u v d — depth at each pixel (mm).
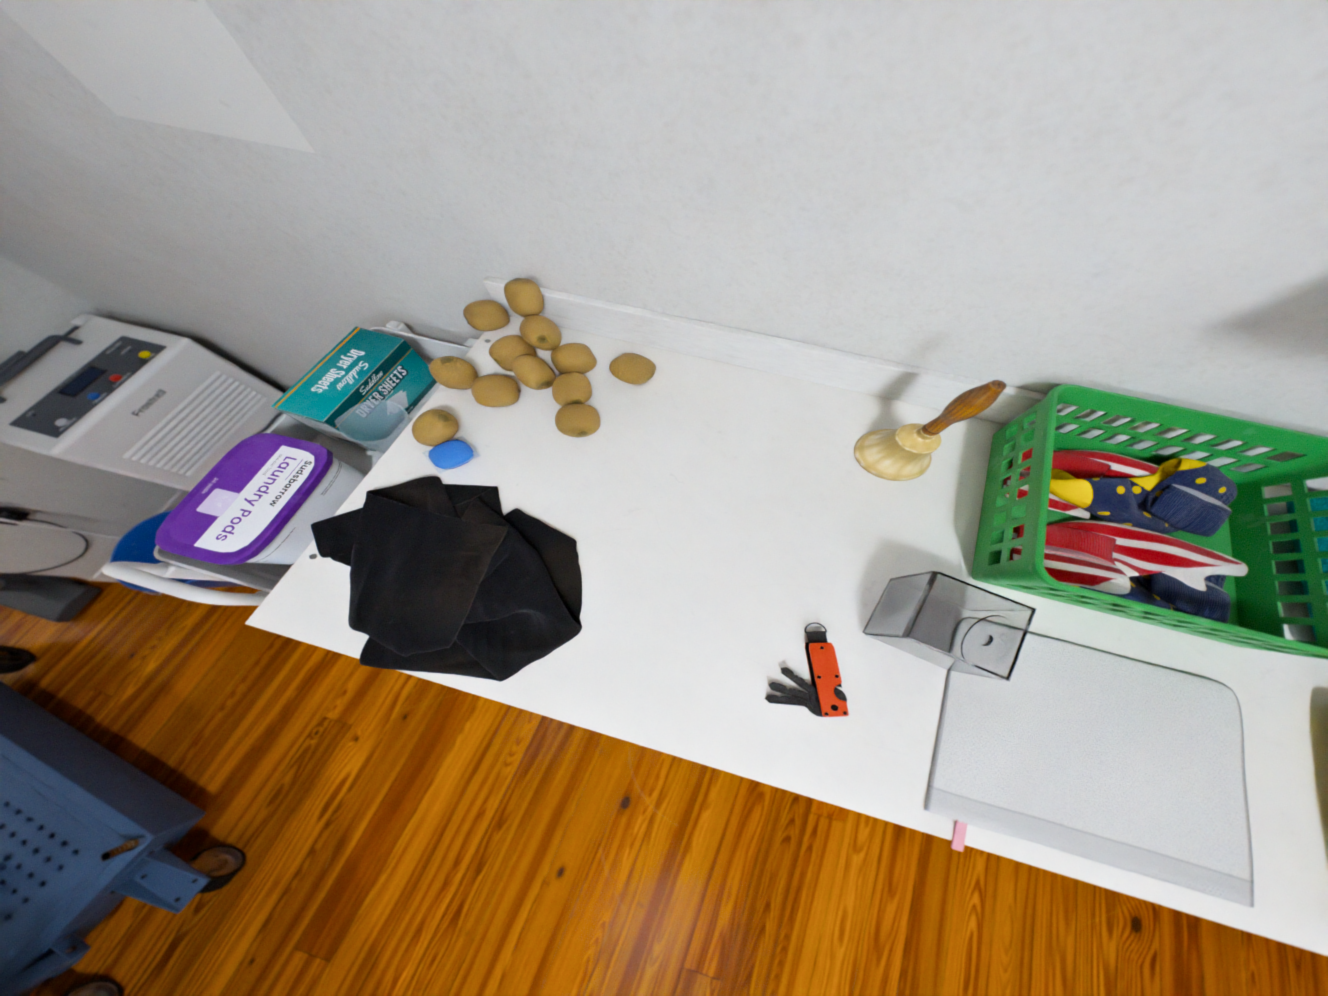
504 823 1046
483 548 413
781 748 364
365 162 397
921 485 467
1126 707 378
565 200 379
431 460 451
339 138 380
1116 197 270
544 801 1066
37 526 975
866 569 428
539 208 395
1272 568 406
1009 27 214
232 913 971
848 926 979
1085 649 400
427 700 1152
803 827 1053
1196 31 200
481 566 396
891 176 292
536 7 256
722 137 297
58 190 573
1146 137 240
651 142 313
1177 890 330
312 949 949
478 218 426
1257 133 227
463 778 1082
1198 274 300
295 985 925
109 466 884
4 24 359
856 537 442
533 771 1091
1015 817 343
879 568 429
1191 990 945
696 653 394
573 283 480
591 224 397
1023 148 259
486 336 542
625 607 409
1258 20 193
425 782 1078
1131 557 410
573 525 442
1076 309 350
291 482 470
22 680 1156
